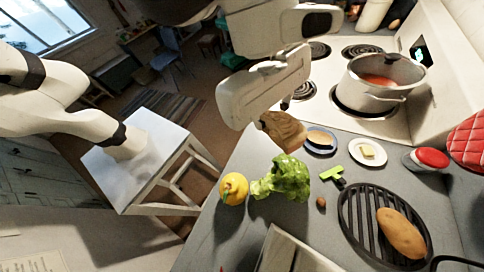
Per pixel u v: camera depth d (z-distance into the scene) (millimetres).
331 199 390
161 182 1129
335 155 457
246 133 577
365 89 451
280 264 153
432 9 561
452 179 350
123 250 686
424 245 268
